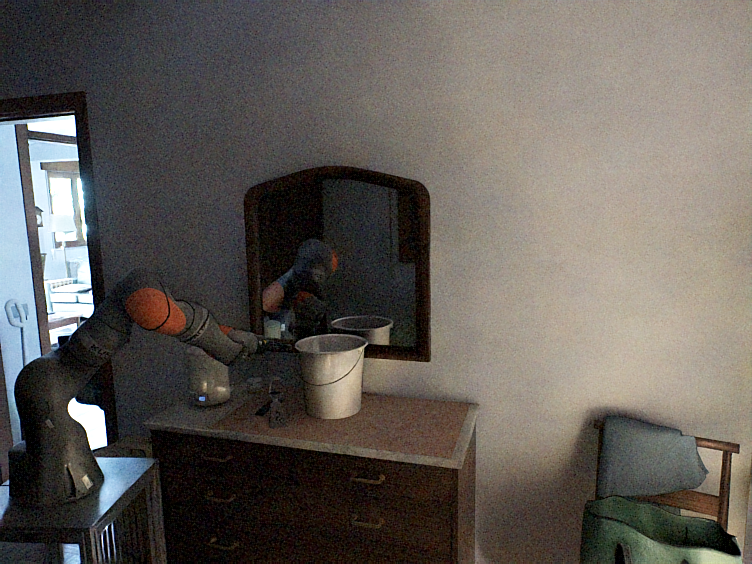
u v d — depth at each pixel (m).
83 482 1.687
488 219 2.001
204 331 1.788
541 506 2.102
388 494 1.744
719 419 1.864
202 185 2.349
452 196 2.028
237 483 1.919
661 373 1.899
